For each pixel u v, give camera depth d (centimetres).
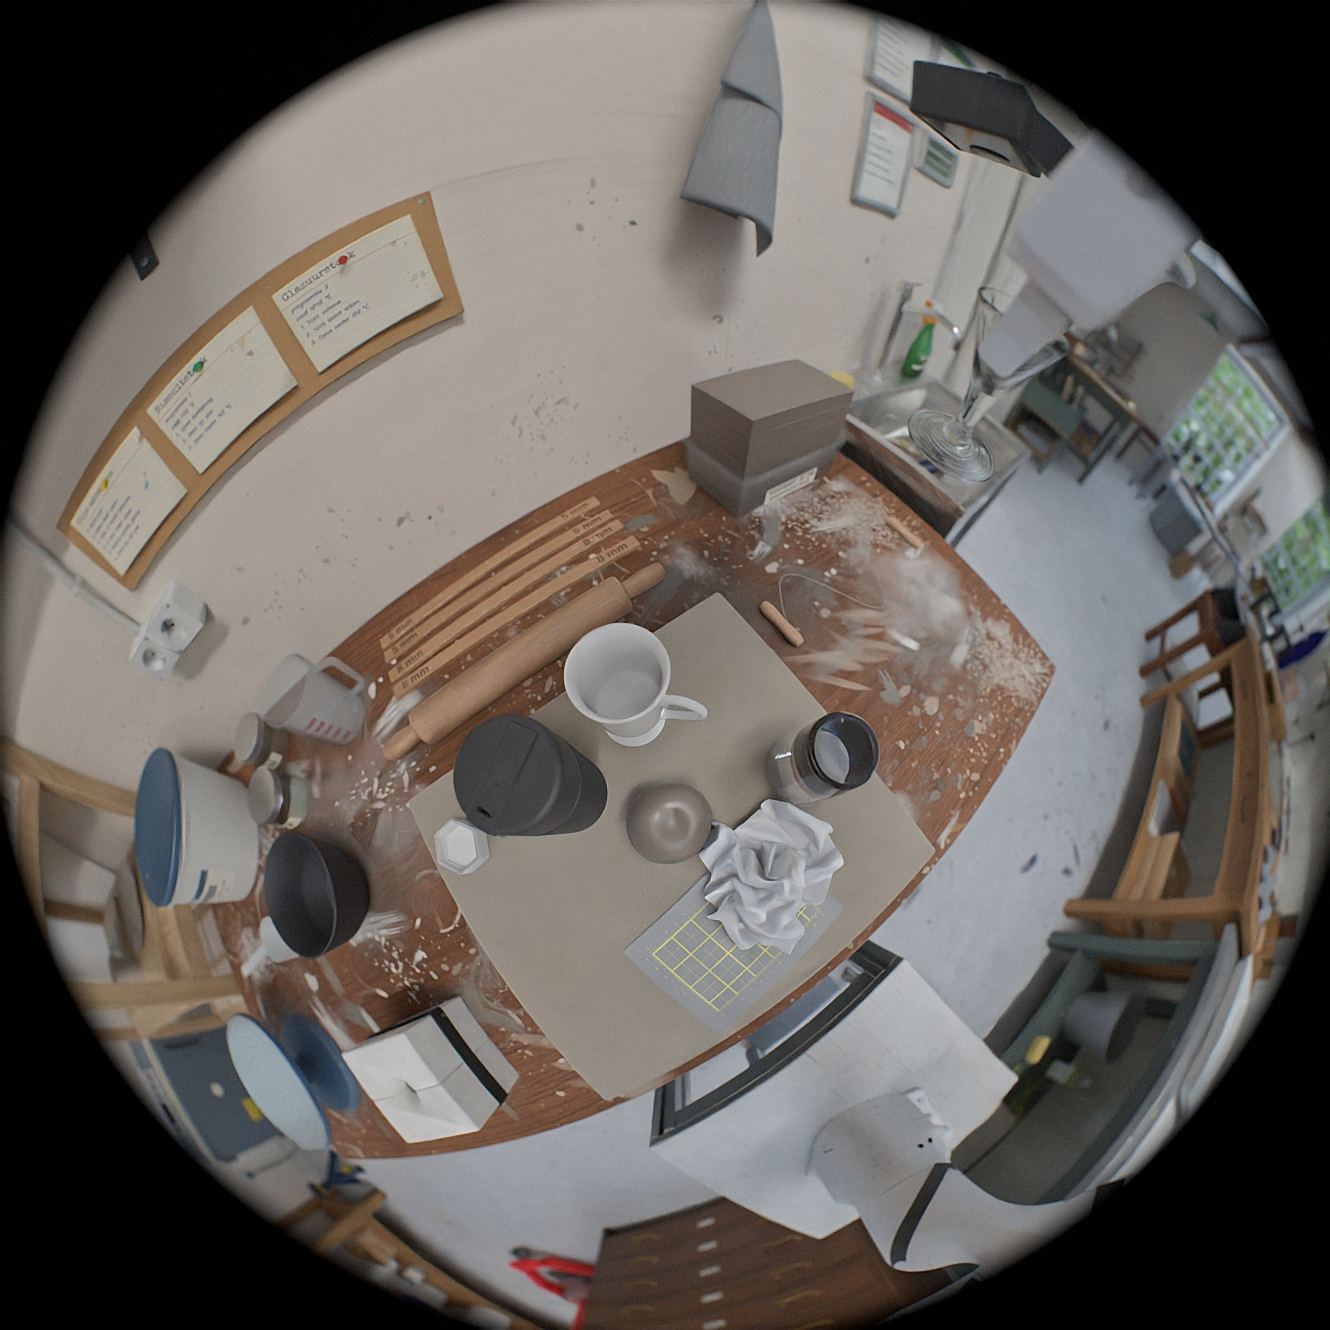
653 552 51.8
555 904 32.2
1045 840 100.3
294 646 41.4
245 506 24.0
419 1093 16.3
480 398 36.7
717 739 38.7
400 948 31.2
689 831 30.0
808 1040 29.7
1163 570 166.3
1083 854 94.8
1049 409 154.8
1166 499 162.1
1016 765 113.6
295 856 29.8
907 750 40.5
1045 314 5.6
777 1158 20.7
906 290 45.6
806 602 48.5
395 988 28.9
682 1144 22.6
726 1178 19.5
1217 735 66.9
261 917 29.4
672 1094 31.9
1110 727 115.9
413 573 50.0
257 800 30.4
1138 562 165.5
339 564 39.5
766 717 39.5
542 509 55.9
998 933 88.8
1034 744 116.3
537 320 32.4
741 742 38.5
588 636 29.6
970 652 45.5
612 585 43.8
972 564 151.8
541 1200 46.4
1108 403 131.3
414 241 16.2
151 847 16.8
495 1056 25.7
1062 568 154.7
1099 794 104.1
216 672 31.5
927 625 47.2
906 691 43.4
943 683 43.7
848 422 59.5
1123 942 48.5
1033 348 7.2
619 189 21.4
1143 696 118.0
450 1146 18.9
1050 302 5.0
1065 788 107.5
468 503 47.9
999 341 8.3
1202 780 71.3
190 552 20.5
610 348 41.1
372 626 48.3
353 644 47.2
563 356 38.5
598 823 35.4
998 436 67.4
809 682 44.1
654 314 39.6
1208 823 54.6
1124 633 137.7
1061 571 153.7
